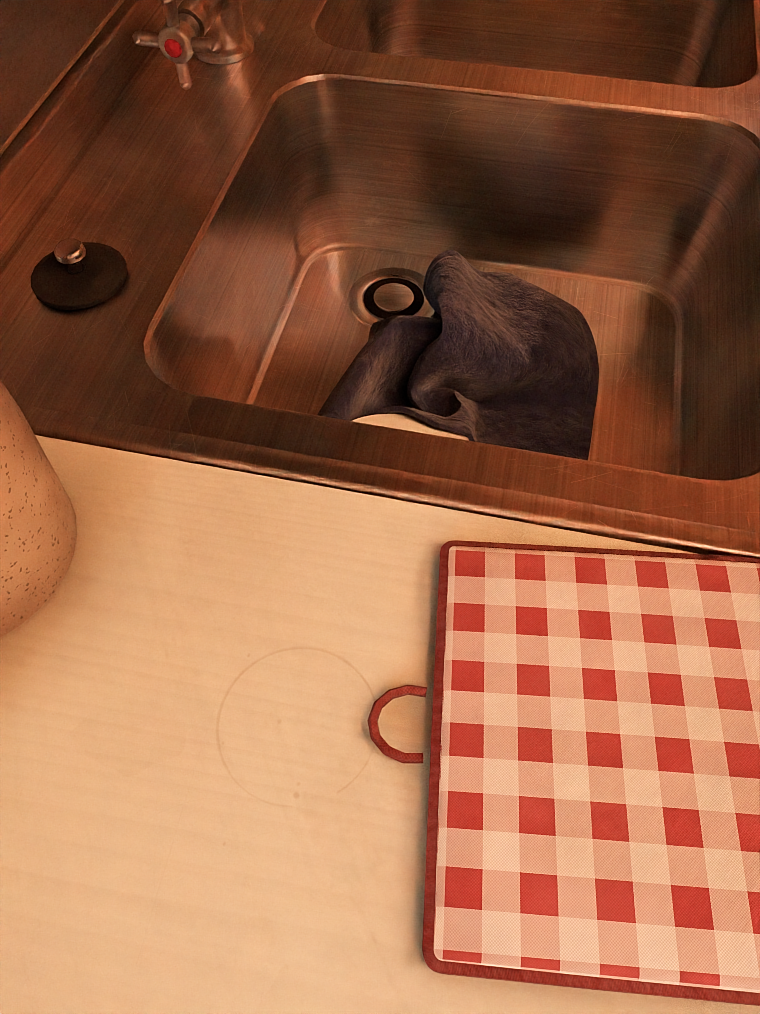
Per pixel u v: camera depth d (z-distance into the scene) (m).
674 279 0.740
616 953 0.307
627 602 0.388
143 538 0.426
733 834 0.329
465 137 0.691
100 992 0.313
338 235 0.793
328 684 0.380
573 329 0.680
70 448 0.459
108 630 0.397
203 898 0.331
